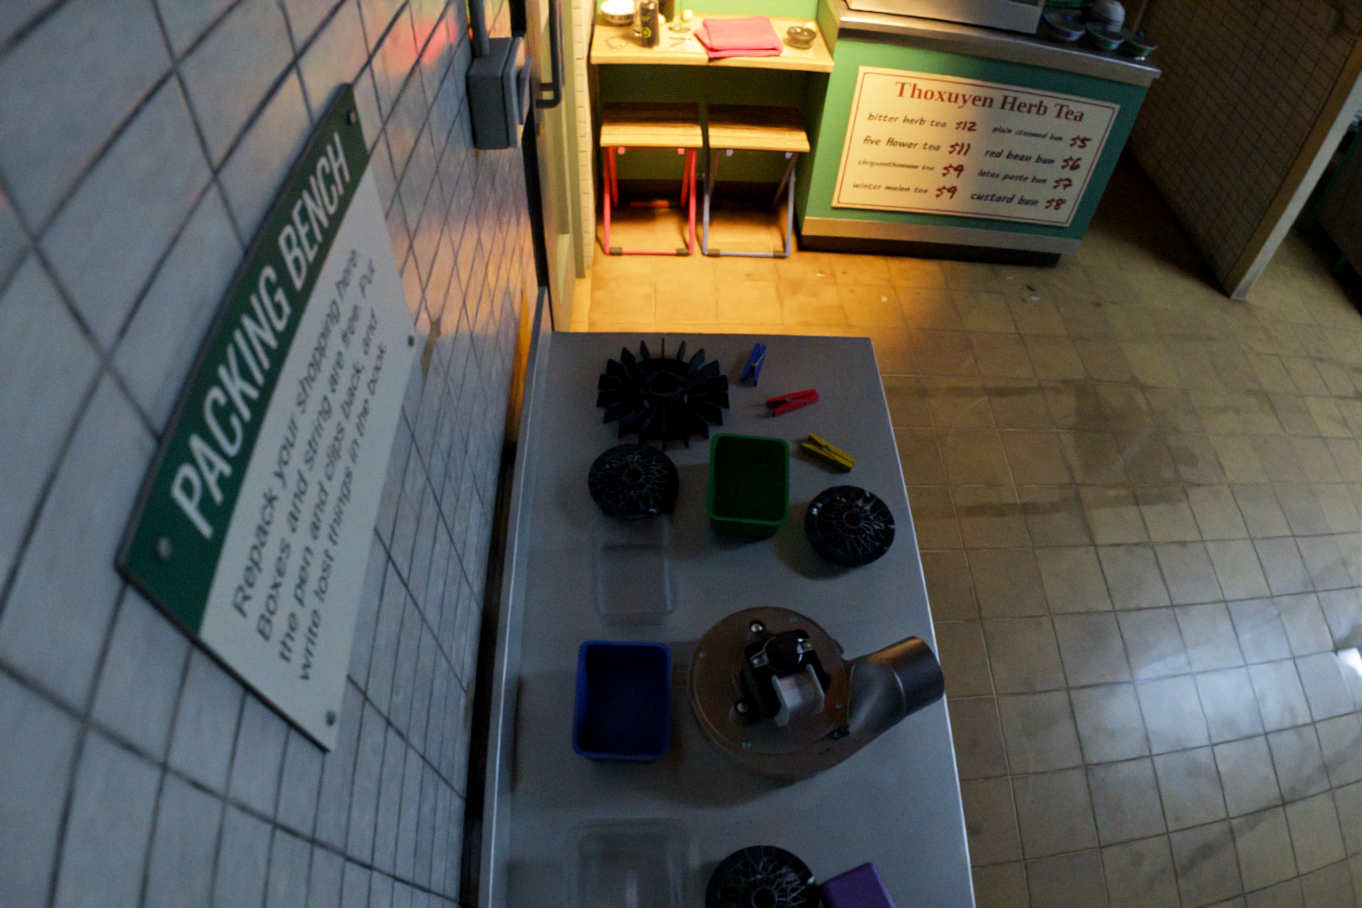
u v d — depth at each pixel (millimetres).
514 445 1043
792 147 2262
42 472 179
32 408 174
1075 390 2324
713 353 1162
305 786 353
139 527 222
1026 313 2522
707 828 773
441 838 607
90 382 201
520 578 888
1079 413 2269
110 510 212
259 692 306
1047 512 2050
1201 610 1874
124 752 209
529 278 1150
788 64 2008
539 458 1040
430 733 597
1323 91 1979
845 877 714
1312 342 2574
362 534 445
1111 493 2095
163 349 243
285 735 336
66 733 181
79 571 195
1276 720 1676
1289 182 2252
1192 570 1948
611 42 2026
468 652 750
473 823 732
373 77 436
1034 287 2605
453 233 673
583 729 820
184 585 249
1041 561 1958
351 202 408
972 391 2298
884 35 1951
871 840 766
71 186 182
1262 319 2623
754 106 2399
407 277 542
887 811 785
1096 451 2184
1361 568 1954
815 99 2264
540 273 1793
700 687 819
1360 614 1857
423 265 583
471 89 684
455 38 625
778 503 997
